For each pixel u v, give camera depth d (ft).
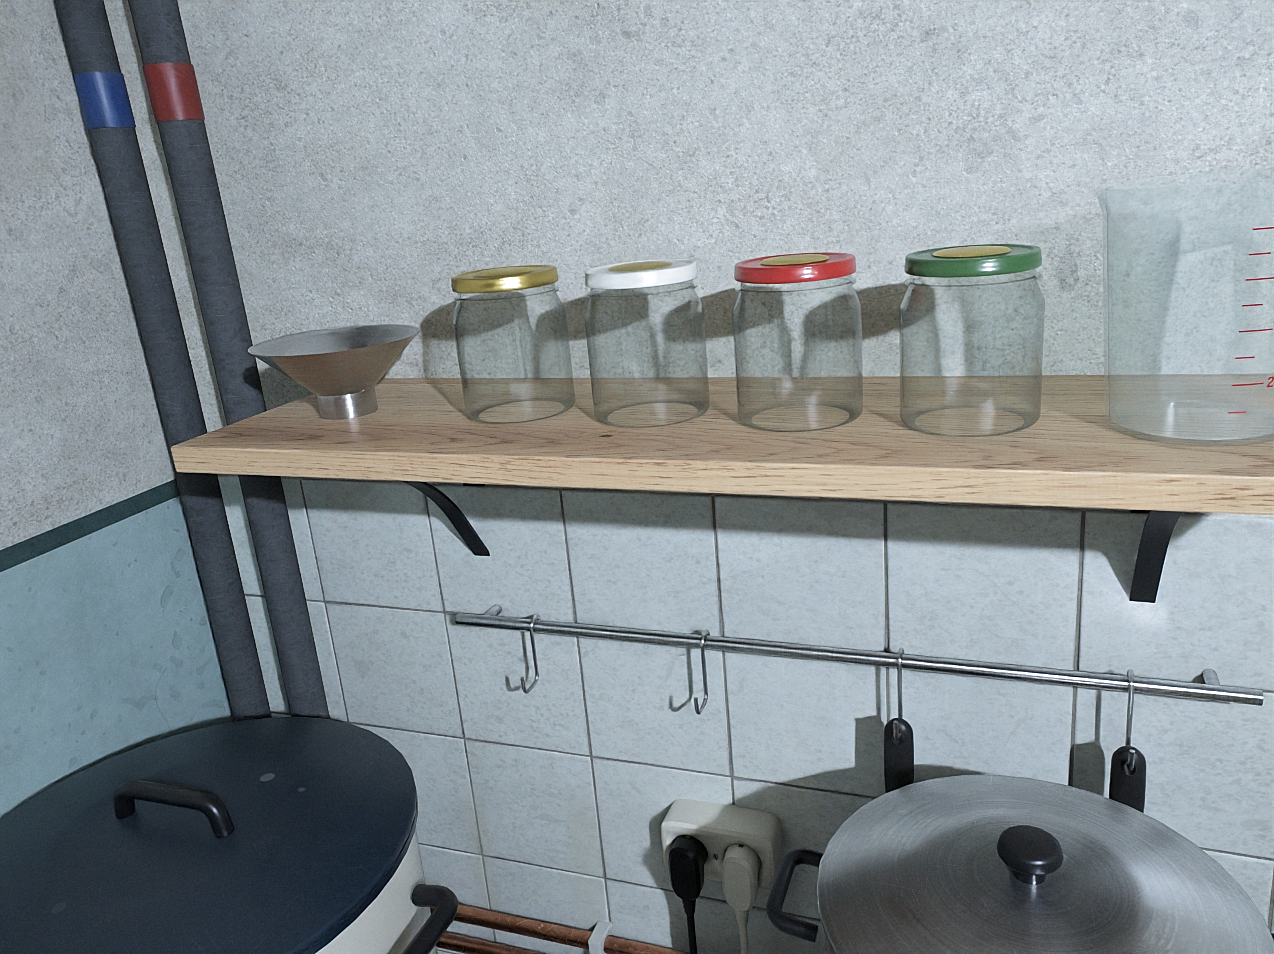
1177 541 2.538
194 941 2.201
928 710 2.925
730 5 2.518
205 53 3.089
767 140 2.589
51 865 2.451
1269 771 2.643
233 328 3.061
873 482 1.962
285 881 2.351
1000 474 1.872
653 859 3.469
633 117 2.691
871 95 2.470
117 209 3.030
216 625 3.457
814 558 2.897
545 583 3.257
